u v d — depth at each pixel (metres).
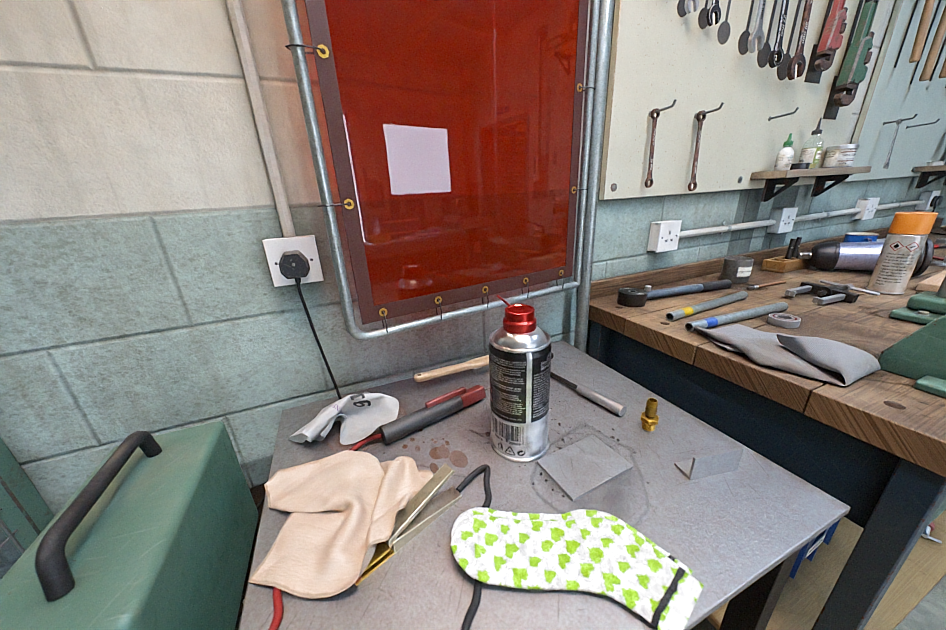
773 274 1.089
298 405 0.736
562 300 0.936
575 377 0.748
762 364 0.558
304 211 0.626
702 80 0.865
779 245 1.267
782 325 0.703
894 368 0.521
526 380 0.472
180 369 0.627
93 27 0.460
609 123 0.800
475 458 0.536
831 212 1.302
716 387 0.696
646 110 0.827
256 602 0.359
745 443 0.663
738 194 1.087
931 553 0.919
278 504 0.459
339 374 0.750
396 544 0.397
